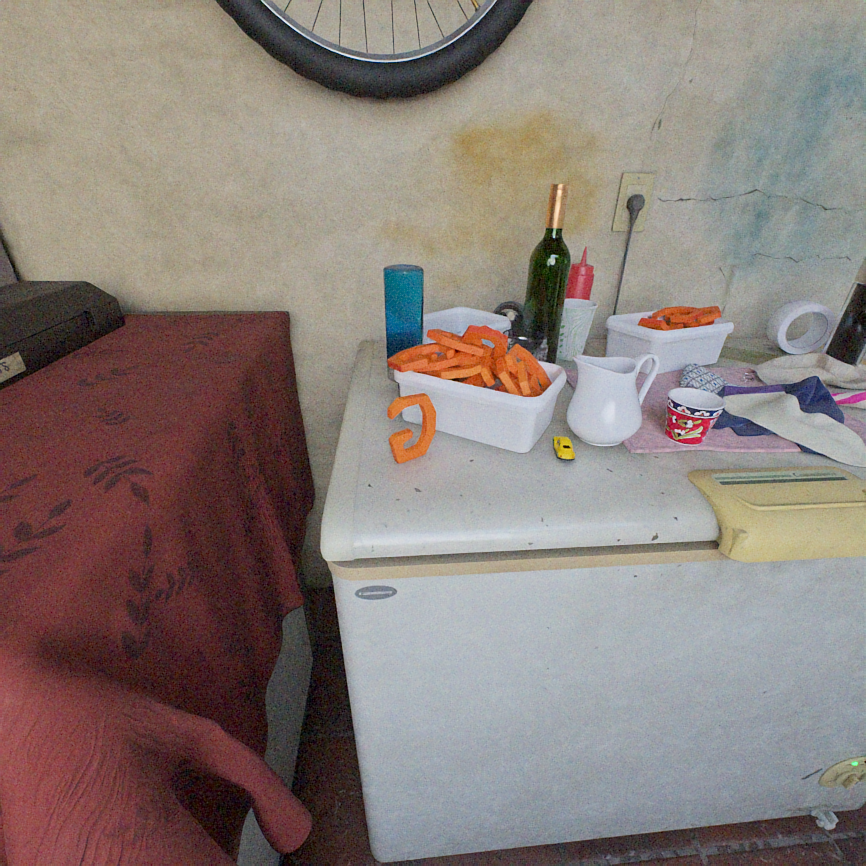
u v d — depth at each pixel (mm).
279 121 887
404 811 780
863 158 1018
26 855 291
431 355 617
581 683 633
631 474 552
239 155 908
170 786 423
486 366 595
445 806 784
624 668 624
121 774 326
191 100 858
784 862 928
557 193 734
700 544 516
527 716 663
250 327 918
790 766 833
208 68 837
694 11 861
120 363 725
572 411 605
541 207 1007
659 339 791
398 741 664
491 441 601
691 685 662
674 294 1136
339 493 505
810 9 875
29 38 795
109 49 812
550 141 946
